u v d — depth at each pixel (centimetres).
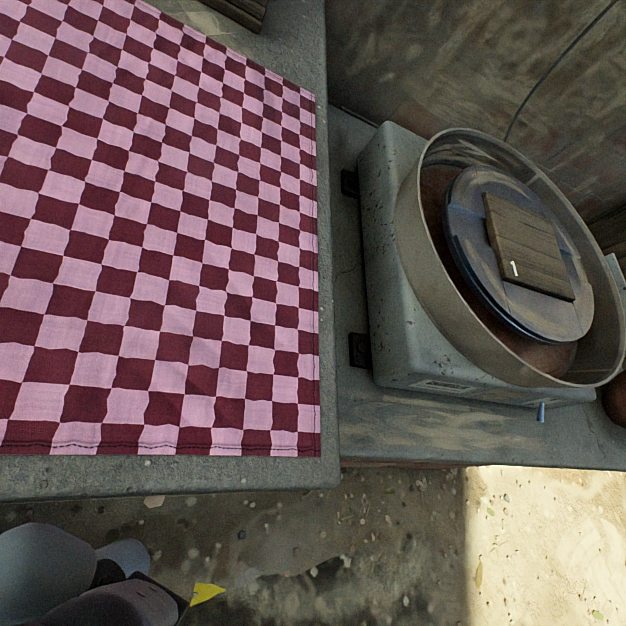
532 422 69.5
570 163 94.8
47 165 27.9
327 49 69.4
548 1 64.6
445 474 134.4
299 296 34.4
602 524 164.6
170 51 37.8
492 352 47.0
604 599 148.7
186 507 92.5
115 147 31.0
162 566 86.5
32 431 22.0
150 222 30.0
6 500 21.2
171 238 30.4
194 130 35.6
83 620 6.4
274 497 103.2
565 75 75.5
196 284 30.0
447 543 124.4
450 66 72.6
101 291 26.4
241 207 35.0
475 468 142.2
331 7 63.8
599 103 80.7
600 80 76.9
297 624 94.9
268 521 100.3
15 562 9.6
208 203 33.3
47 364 23.4
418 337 48.3
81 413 23.3
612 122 85.1
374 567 109.2
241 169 36.7
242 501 99.0
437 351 49.0
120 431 23.9
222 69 40.5
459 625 115.5
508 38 68.8
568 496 161.1
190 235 31.3
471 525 131.6
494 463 63.1
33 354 23.3
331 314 35.7
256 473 27.0
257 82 42.5
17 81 29.2
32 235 25.7
